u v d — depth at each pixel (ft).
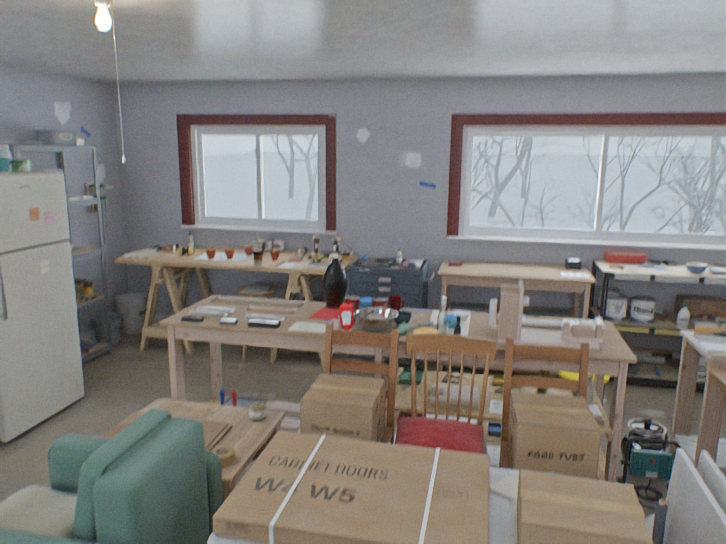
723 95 15.067
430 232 17.366
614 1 7.847
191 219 18.938
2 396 11.615
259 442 9.270
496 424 11.774
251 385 15.048
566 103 15.884
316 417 8.503
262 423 9.910
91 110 17.692
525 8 8.257
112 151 18.759
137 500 6.023
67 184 16.856
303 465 6.291
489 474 6.166
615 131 15.929
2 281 11.207
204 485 7.451
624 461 10.404
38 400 12.551
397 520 5.377
